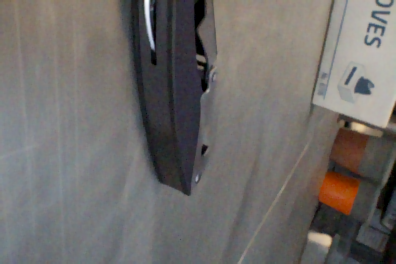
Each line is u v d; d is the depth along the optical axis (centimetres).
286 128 40.2
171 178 16.3
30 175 10.3
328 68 45.7
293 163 52.2
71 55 10.3
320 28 40.1
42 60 9.5
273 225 53.2
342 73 45.2
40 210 11.1
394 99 44.0
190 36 12.5
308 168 70.7
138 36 12.2
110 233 15.0
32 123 9.8
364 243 458.1
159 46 12.1
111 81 12.2
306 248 127.1
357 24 41.4
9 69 8.8
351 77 45.0
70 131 11.2
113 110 12.7
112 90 12.4
